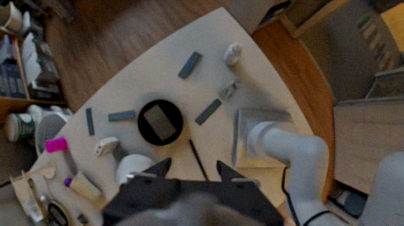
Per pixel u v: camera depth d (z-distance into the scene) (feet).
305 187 0.828
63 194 1.691
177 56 1.732
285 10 3.571
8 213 1.285
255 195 0.319
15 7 2.112
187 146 1.754
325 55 4.300
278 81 1.783
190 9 4.099
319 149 0.815
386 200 0.269
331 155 4.367
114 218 0.210
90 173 1.709
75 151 1.696
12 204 1.470
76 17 3.924
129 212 0.222
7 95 1.847
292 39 4.239
